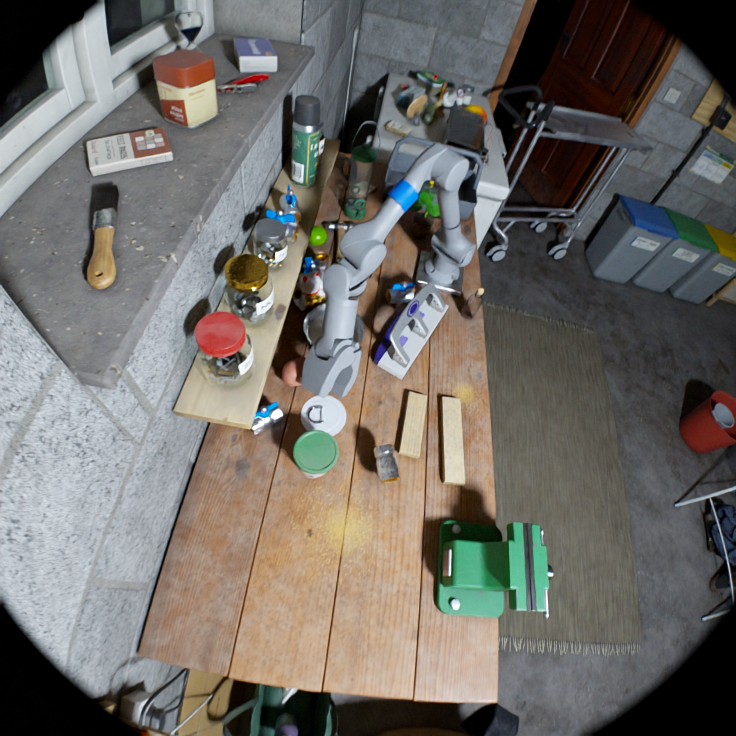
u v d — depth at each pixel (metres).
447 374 0.953
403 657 0.613
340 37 1.426
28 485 0.292
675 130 2.130
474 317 1.076
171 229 0.466
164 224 0.469
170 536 0.669
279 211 0.783
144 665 0.591
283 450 0.782
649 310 2.634
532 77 5.219
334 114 1.780
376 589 0.669
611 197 2.605
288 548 0.683
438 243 1.047
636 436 2.008
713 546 1.651
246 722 1.109
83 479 0.378
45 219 0.444
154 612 0.587
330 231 1.175
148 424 0.521
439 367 0.961
